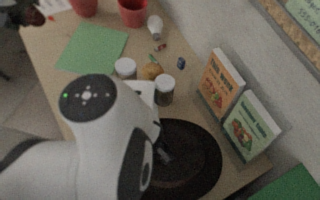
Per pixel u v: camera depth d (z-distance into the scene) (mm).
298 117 696
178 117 866
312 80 611
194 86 949
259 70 756
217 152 823
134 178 326
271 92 748
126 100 326
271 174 911
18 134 1520
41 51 851
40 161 315
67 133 742
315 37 529
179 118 865
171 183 708
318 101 620
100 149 307
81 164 308
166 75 806
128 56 936
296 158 766
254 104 707
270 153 868
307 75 618
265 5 620
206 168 797
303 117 680
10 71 1698
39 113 1613
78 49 882
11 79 1674
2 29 1840
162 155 533
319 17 508
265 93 772
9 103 1594
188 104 902
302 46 576
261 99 799
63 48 879
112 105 304
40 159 317
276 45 664
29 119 1579
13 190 293
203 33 934
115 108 306
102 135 305
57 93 794
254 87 805
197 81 964
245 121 756
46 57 845
